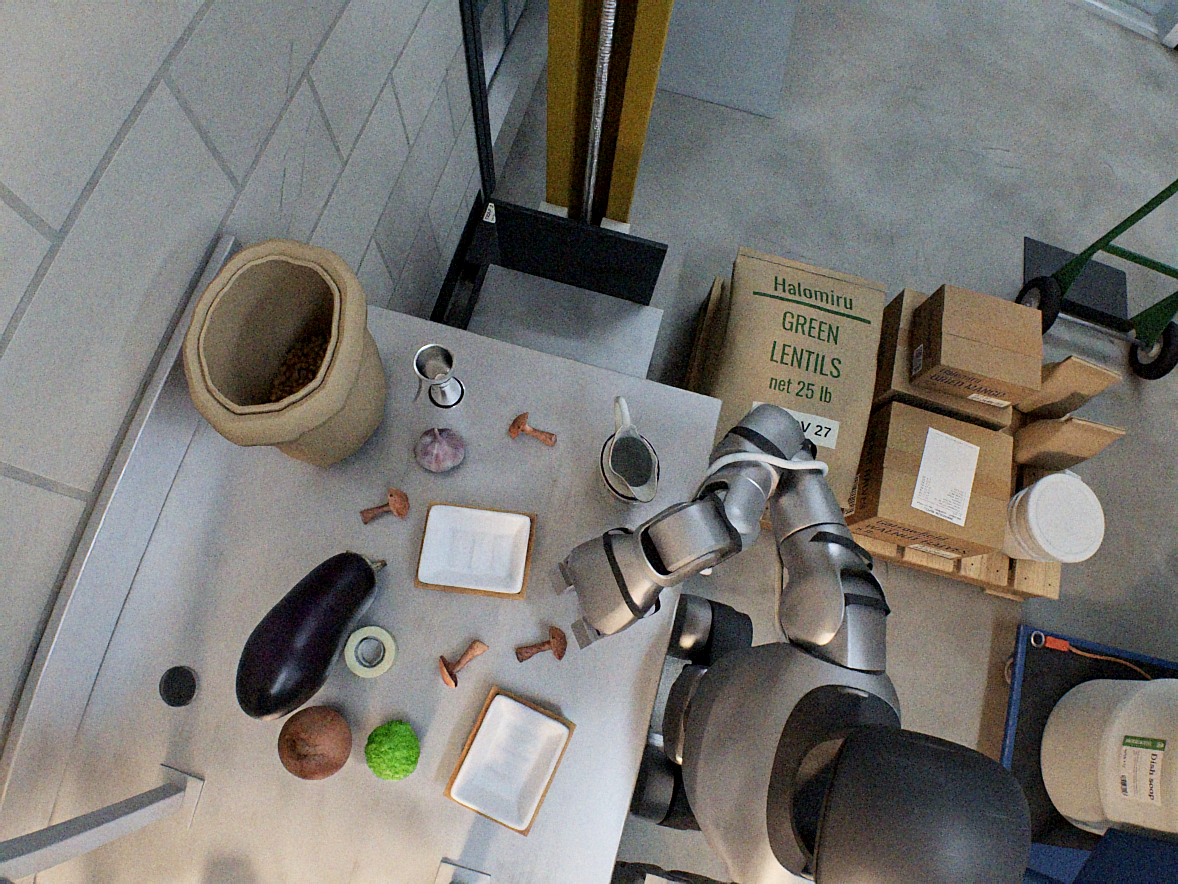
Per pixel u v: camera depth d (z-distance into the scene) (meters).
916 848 0.333
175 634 0.735
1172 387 1.906
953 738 1.583
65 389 0.600
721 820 0.550
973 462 1.433
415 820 0.693
